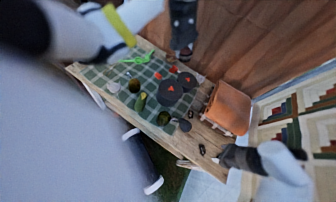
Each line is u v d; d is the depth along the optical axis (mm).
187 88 787
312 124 474
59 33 157
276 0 513
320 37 526
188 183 1153
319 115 469
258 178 527
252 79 819
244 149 409
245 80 863
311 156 418
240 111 682
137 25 311
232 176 744
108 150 58
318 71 631
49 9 147
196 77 920
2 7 86
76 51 204
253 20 604
